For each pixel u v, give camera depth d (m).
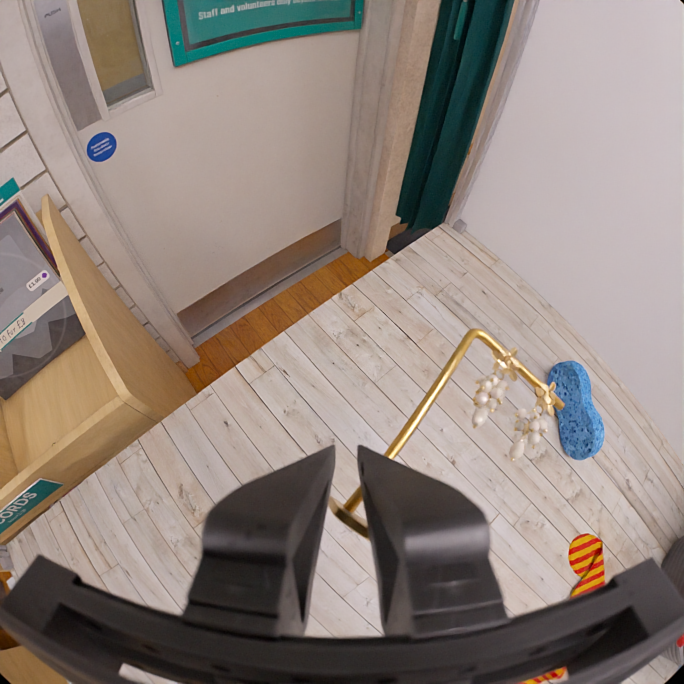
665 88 0.183
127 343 0.603
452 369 0.153
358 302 0.526
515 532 0.369
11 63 0.231
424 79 0.946
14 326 0.459
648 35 0.152
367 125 1.028
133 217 0.795
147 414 0.501
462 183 0.533
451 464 0.415
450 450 0.424
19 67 0.249
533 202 0.461
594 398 0.465
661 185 0.267
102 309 0.540
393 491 0.082
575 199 0.396
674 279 0.314
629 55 0.193
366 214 1.374
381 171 1.182
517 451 0.141
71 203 0.533
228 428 0.424
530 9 0.236
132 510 0.357
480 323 0.521
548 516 0.377
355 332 0.501
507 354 0.157
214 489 0.385
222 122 0.766
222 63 0.621
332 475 0.129
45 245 0.468
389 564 0.087
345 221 1.494
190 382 1.296
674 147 0.221
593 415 0.370
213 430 0.421
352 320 0.510
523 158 0.426
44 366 0.556
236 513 0.066
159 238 0.915
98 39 1.978
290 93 0.822
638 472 0.400
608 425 0.442
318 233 1.464
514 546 0.359
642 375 0.434
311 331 0.498
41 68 0.291
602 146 0.310
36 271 0.447
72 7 0.274
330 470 0.122
